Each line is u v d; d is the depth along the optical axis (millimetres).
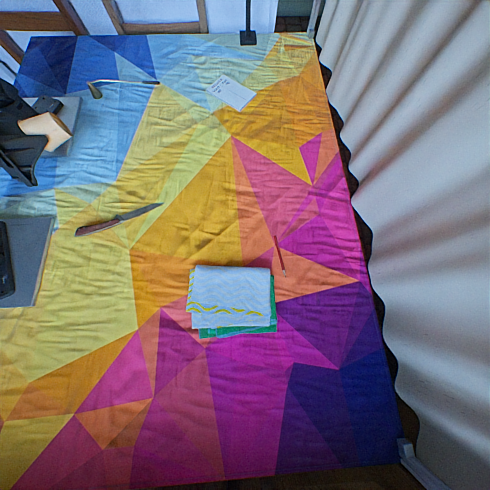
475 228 235
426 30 287
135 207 454
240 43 609
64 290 399
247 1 537
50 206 450
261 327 382
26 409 343
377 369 371
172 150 500
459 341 257
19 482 316
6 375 356
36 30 638
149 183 472
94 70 572
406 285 326
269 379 363
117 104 538
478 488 254
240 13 670
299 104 552
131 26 644
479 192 238
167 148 501
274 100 554
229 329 377
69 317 385
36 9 642
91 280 406
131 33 663
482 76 218
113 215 447
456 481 275
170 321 387
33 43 599
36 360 364
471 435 244
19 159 369
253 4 651
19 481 316
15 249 412
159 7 648
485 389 233
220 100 550
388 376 368
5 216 441
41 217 433
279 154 503
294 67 593
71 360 365
